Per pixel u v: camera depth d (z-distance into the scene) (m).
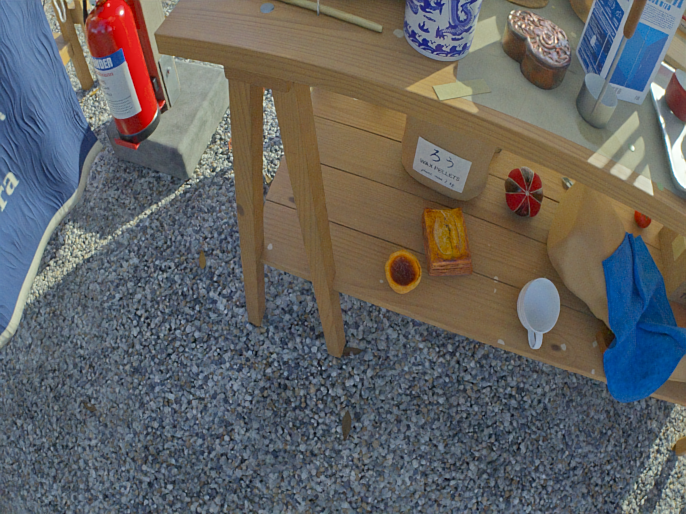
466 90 0.433
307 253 0.801
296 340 1.160
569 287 0.839
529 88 0.443
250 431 1.050
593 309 0.839
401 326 1.183
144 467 0.985
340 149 1.048
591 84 0.431
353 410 1.086
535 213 0.933
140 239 1.299
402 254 0.890
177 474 1.003
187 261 1.254
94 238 1.282
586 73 0.462
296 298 1.209
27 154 0.372
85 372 1.087
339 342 1.076
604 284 0.780
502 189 1.013
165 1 1.859
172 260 1.270
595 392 1.090
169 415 1.052
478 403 1.091
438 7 0.402
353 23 0.474
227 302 1.202
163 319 1.188
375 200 0.987
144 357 1.136
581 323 0.863
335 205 0.978
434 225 0.928
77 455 0.980
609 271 0.768
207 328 1.166
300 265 0.913
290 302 1.210
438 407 1.089
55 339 1.127
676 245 0.872
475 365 1.135
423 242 0.938
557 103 0.436
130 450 1.003
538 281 0.839
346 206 0.978
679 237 0.860
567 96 0.443
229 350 1.139
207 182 1.375
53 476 0.957
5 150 0.343
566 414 1.068
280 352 1.143
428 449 1.042
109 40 0.947
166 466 1.010
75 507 0.915
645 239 0.966
